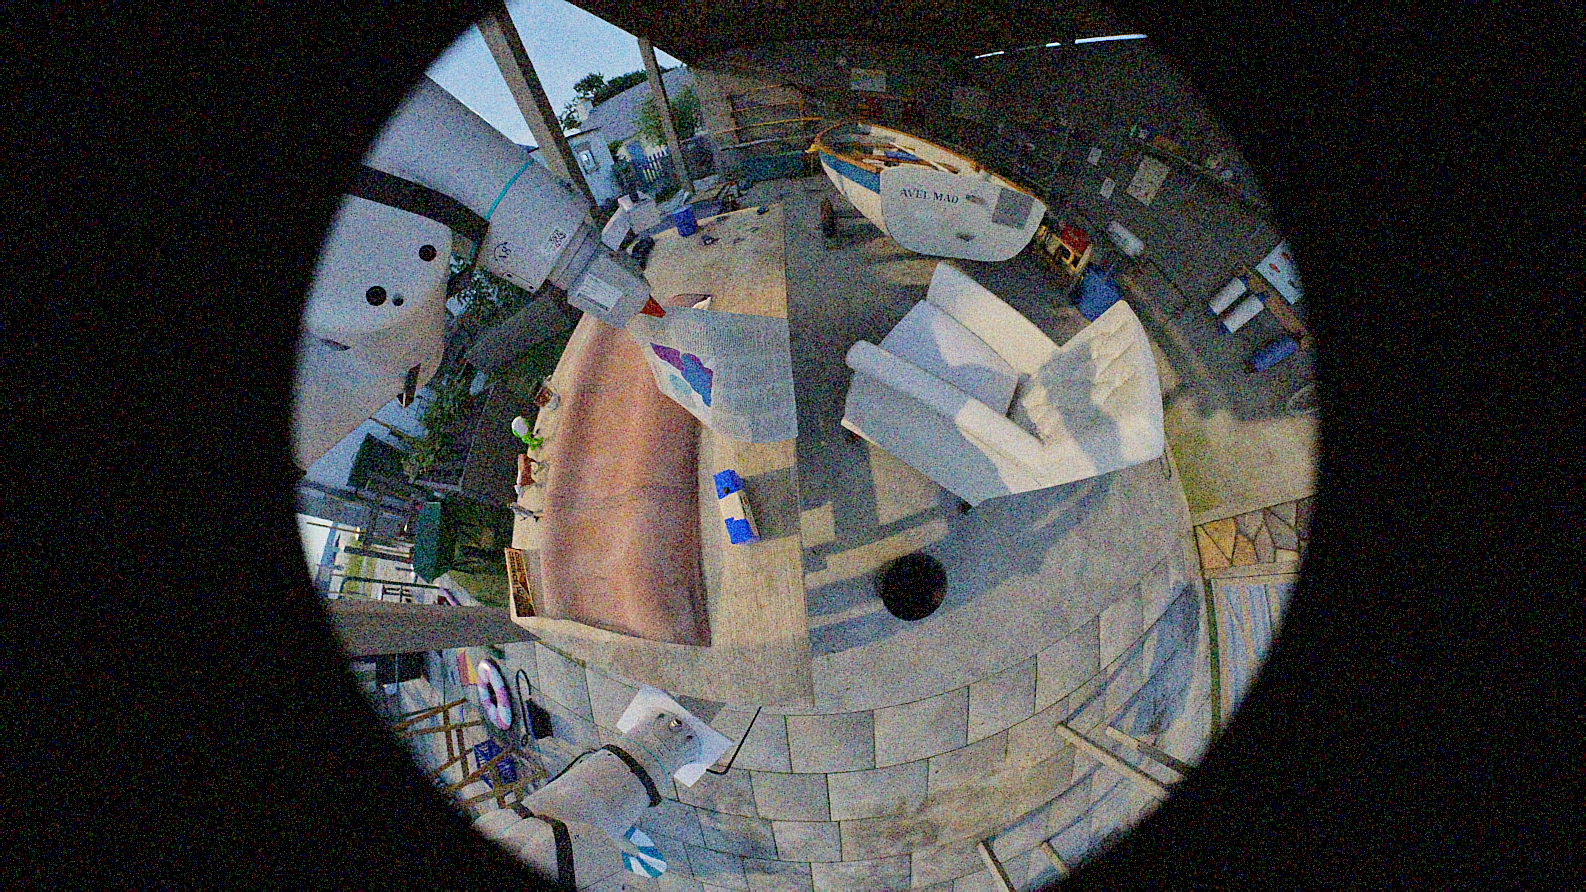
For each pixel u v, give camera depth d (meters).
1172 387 0.905
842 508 1.173
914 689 0.761
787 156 3.061
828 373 1.488
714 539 0.432
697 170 4.260
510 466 1.278
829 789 0.511
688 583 0.381
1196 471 0.658
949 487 1.000
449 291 0.078
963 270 1.904
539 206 0.089
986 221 1.022
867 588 1.009
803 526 1.151
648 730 0.238
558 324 1.978
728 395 0.388
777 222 0.925
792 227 2.360
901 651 0.861
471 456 0.910
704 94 2.064
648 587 0.345
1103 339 0.459
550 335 2.061
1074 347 0.614
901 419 0.887
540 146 0.468
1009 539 1.009
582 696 0.697
